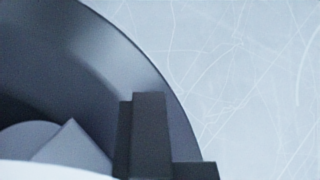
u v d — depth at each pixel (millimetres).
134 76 143
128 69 143
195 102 323
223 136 328
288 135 336
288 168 337
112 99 139
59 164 116
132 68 143
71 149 117
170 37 318
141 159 94
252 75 329
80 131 117
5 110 133
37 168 58
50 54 136
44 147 115
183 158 147
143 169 91
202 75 323
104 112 139
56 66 136
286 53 332
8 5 135
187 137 148
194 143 149
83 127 137
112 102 139
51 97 135
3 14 134
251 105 330
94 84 138
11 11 135
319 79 337
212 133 327
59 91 136
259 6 327
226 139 328
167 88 147
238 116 329
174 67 320
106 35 142
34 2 137
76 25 140
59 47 136
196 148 149
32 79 134
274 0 329
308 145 338
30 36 135
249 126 331
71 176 57
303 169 339
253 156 332
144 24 315
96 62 139
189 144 148
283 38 331
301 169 339
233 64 326
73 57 137
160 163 92
